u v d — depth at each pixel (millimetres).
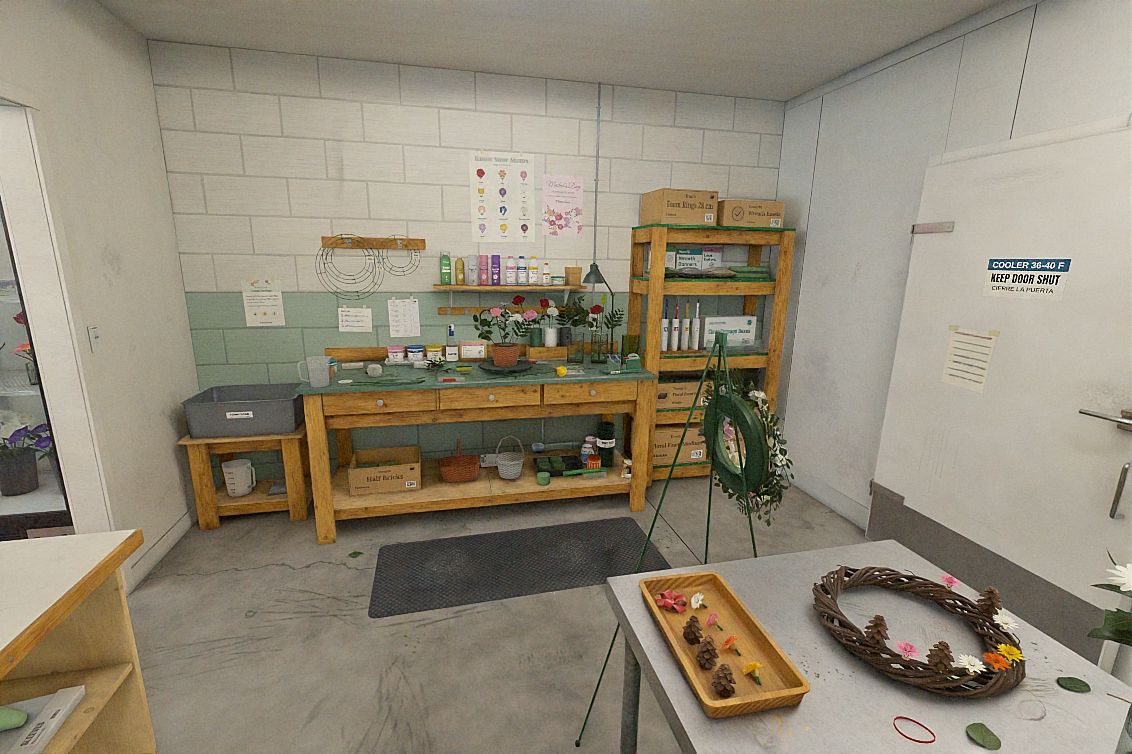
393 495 2947
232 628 2153
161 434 2697
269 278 3080
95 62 2282
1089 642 1896
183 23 2510
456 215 3244
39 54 1960
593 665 1984
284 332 3166
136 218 2547
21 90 1849
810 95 3322
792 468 3634
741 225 3333
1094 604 1878
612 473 3297
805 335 3471
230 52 2792
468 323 3415
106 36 2366
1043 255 1997
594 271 3112
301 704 1793
